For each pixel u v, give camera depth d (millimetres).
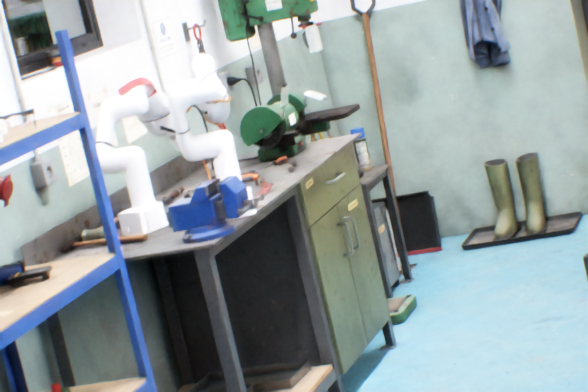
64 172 6032
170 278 6557
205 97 5630
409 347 7098
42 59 6435
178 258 6530
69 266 5152
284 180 6292
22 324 4578
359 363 7032
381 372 6830
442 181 8990
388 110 8990
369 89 8994
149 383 5255
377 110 8840
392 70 8937
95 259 5168
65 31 5105
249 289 6474
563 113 8732
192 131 7192
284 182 6246
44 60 6410
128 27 6874
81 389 5305
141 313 6437
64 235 5879
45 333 5713
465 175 8948
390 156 9041
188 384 6566
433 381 6549
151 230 5839
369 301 6884
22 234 5675
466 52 8805
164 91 6937
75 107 5160
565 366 6355
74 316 5927
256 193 6147
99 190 5197
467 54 8806
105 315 6152
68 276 4996
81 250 5809
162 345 6566
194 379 6621
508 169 8748
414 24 8851
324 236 6489
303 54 8738
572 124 8731
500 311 7329
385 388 6602
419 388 6501
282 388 6197
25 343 5576
